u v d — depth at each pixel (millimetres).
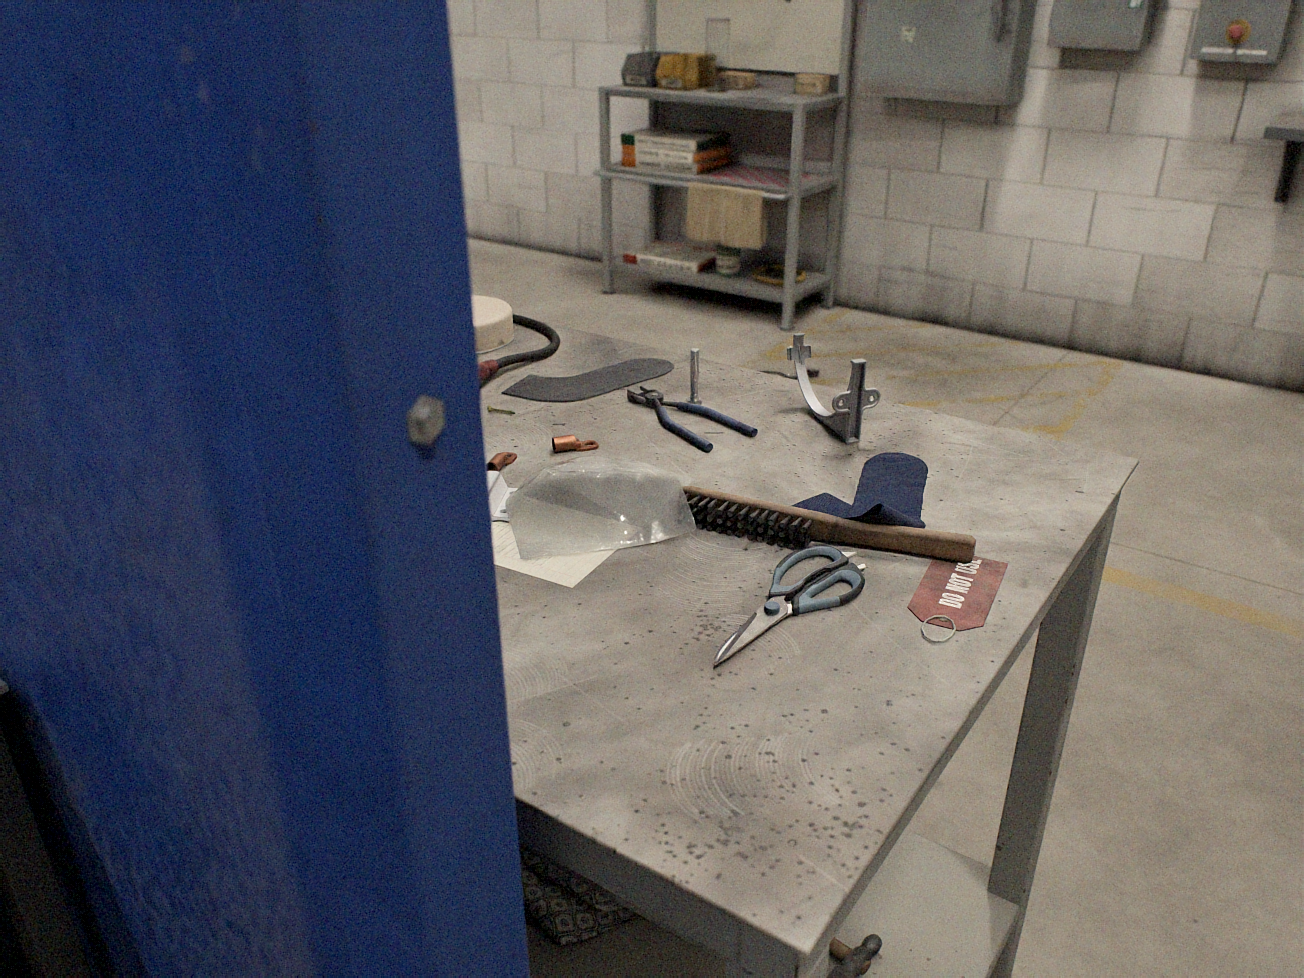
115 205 495
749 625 879
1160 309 3887
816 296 4680
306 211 401
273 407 465
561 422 1276
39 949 918
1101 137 3780
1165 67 3584
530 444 1219
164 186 466
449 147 441
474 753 569
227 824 705
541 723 779
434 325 461
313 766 578
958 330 4345
